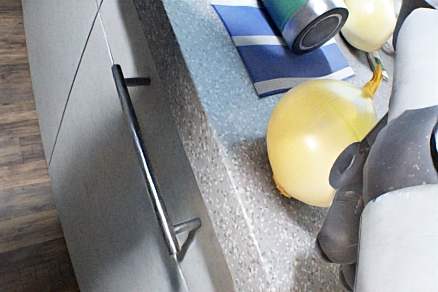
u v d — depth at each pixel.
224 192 0.246
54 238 0.980
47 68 0.793
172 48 0.275
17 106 1.083
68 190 0.747
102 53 0.492
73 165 0.684
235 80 0.288
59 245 0.980
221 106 0.264
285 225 0.248
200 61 0.274
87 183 0.621
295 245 0.245
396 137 0.072
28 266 0.899
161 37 0.286
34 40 0.911
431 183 0.062
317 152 0.204
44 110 0.864
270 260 0.226
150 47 0.303
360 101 0.212
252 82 0.300
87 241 0.680
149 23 0.300
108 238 0.569
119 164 0.486
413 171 0.065
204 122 0.254
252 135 0.270
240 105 0.277
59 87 0.711
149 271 0.456
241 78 0.294
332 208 0.143
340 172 0.152
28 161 1.032
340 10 0.309
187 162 0.348
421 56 0.080
